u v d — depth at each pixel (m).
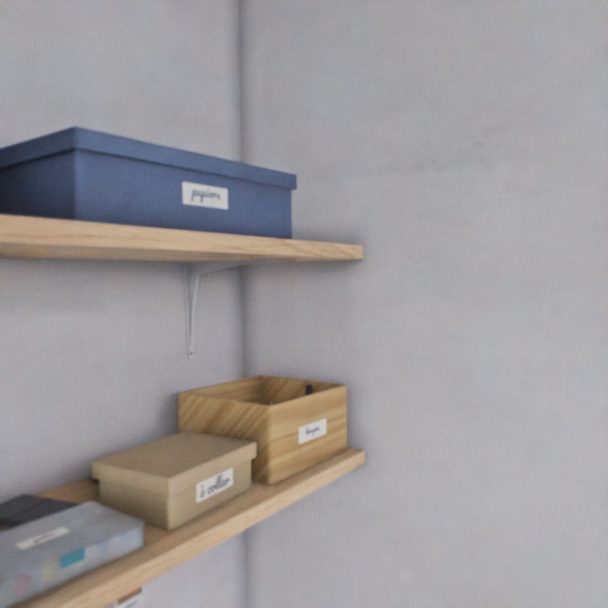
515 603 0.860
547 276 0.826
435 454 0.924
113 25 0.892
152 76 0.955
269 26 1.091
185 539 0.643
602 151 0.784
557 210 0.817
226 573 1.103
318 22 1.030
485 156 0.871
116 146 0.588
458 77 0.892
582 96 0.796
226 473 0.751
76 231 0.525
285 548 1.094
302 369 1.064
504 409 0.863
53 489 0.803
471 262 0.886
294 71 1.061
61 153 0.573
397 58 0.947
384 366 0.971
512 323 0.854
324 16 1.023
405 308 0.948
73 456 0.836
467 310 0.891
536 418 0.838
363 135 0.985
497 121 0.860
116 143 0.588
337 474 0.899
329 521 1.038
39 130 0.793
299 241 0.814
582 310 0.801
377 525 0.985
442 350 0.915
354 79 0.992
